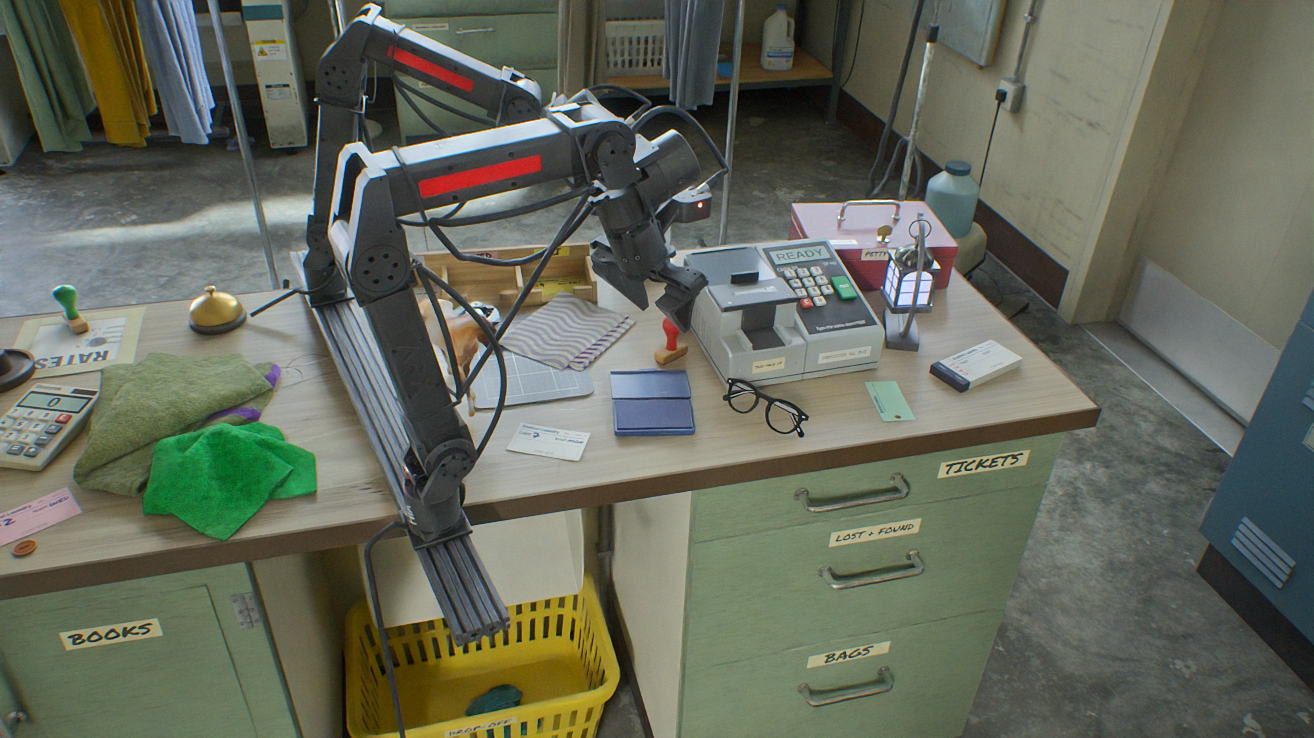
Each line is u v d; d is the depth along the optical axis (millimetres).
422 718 2014
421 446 1049
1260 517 2158
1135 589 2375
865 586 1555
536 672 2117
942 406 1411
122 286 3411
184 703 1307
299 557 1622
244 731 1368
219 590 1217
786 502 1397
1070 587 2374
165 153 4376
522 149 927
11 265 3509
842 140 4750
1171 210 3088
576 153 960
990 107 3695
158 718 1311
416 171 886
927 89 4111
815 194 4221
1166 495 2664
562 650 2151
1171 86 2927
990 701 2095
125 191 4041
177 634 1236
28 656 1194
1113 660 2196
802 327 1429
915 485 1449
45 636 1184
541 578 1895
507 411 1371
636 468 1278
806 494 1391
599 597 2181
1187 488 2691
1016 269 3656
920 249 1437
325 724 1670
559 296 1608
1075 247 3324
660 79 4640
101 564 1116
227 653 1277
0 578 1092
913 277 1493
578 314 1579
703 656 1548
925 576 1582
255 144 4491
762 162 4495
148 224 3803
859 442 1337
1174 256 3100
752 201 4143
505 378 1038
